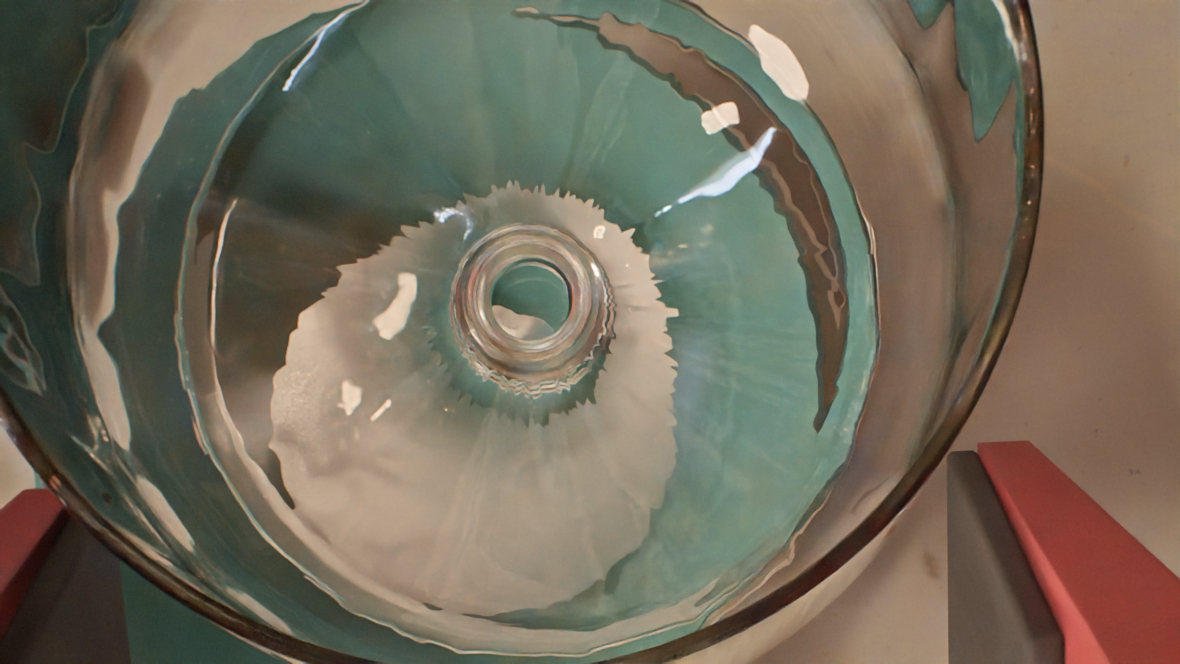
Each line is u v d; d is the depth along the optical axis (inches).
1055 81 20.21
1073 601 5.34
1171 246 20.15
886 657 20.20
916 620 20.19
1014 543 5.98
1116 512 20.13
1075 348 20.17
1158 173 20.16
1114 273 20.16
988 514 6.17
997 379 20.20
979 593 6.15
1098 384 20.16
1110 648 5.05
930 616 20.19
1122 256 20.16
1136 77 20.18
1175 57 20.17
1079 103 20.20
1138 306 20.15
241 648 17.95
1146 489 20.12
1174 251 20.15
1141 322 20.15
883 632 20.21
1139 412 20.14
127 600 17.47
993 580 5.90
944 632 20.18
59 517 6.30
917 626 20.19
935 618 20.19
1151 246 20.15
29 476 20.56
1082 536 5.79
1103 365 20.16
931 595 20.19
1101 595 5.37
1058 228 20.19
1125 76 20.19
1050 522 5.91
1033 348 20.19
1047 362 20.18
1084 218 20.18
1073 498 6.09
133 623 17.40
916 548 20.20
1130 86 20.18
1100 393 20.15
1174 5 20.18
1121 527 5.85
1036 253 20.20
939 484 20.20
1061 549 5.70
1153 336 20.14
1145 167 20.17
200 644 17.72
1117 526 5.86
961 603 6.48
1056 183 20.20
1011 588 5.72
